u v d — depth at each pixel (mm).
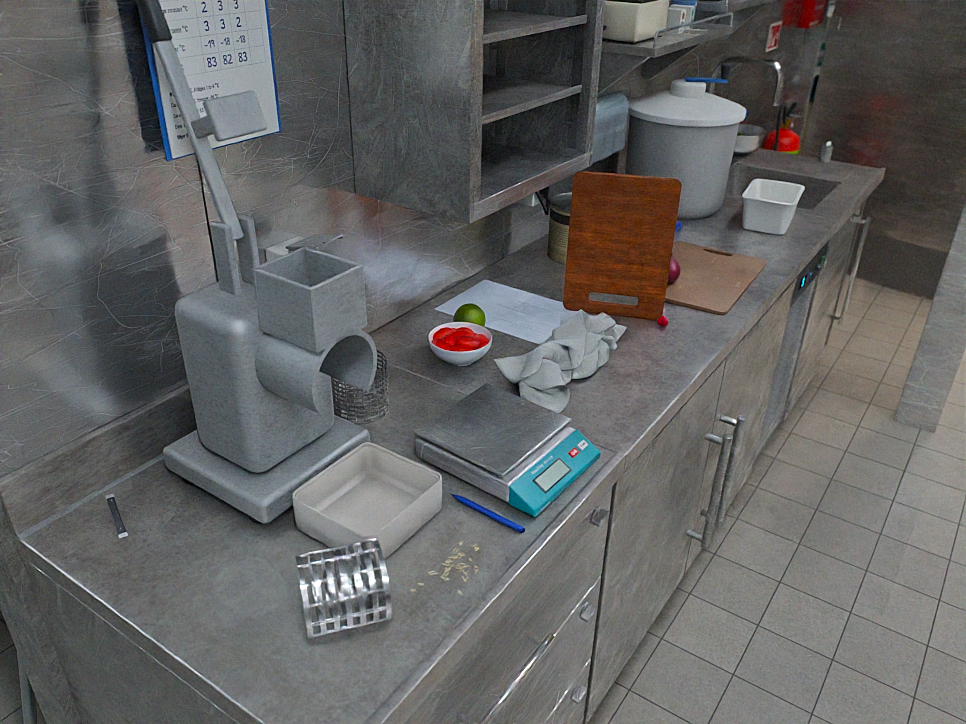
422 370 1623
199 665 992
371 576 999
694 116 2248
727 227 2373
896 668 2096
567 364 1569
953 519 2612
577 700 1595
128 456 1302
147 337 1284
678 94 2336
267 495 1184
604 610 1605
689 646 2147
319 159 1479
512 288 1973
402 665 997
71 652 1261
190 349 1161
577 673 1598
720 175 2372
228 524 1216
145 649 1052
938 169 3824
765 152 3102
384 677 982
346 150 1530
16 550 1198
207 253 1332
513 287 1979
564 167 1683
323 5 1378
